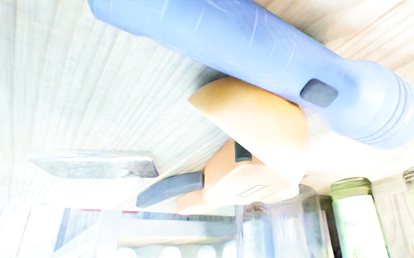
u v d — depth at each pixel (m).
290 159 0.114
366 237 0.331
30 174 0.262
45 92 0.147
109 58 0.127
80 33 0.112
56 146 0.209
